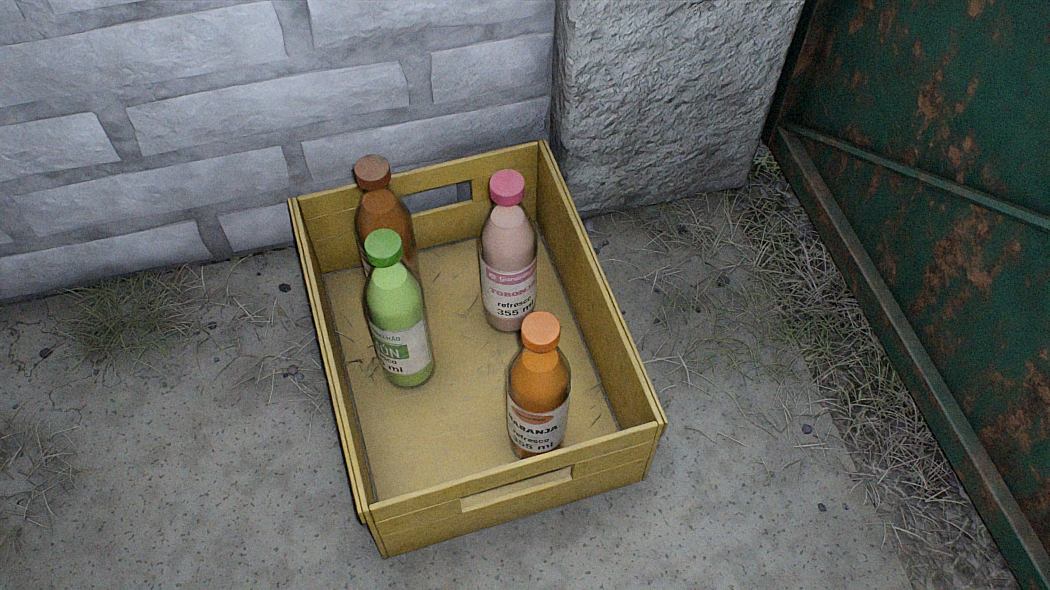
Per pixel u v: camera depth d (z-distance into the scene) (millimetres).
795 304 1074
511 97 1008
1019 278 776
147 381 1026
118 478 965
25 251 1017
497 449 976
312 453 981
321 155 1004
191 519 942
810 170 1063
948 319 887
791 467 976
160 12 811
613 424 992
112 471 970
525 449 934
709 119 1040
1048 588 812
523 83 990
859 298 1007
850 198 1007
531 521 943
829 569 918
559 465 845
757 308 1080
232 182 1006
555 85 990
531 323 784
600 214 1141
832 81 986
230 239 1082
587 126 997
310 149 992
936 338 913
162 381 1026
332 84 924
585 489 923
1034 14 690
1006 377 823
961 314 865
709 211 1156
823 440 992
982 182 792
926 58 824
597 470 887
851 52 937
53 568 915
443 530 894
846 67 953
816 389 1025
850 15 923
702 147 1080
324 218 1010
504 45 938
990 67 749
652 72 952
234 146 965
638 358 874
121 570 915
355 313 1065
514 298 983
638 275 1104
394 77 937
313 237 1031
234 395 1017
